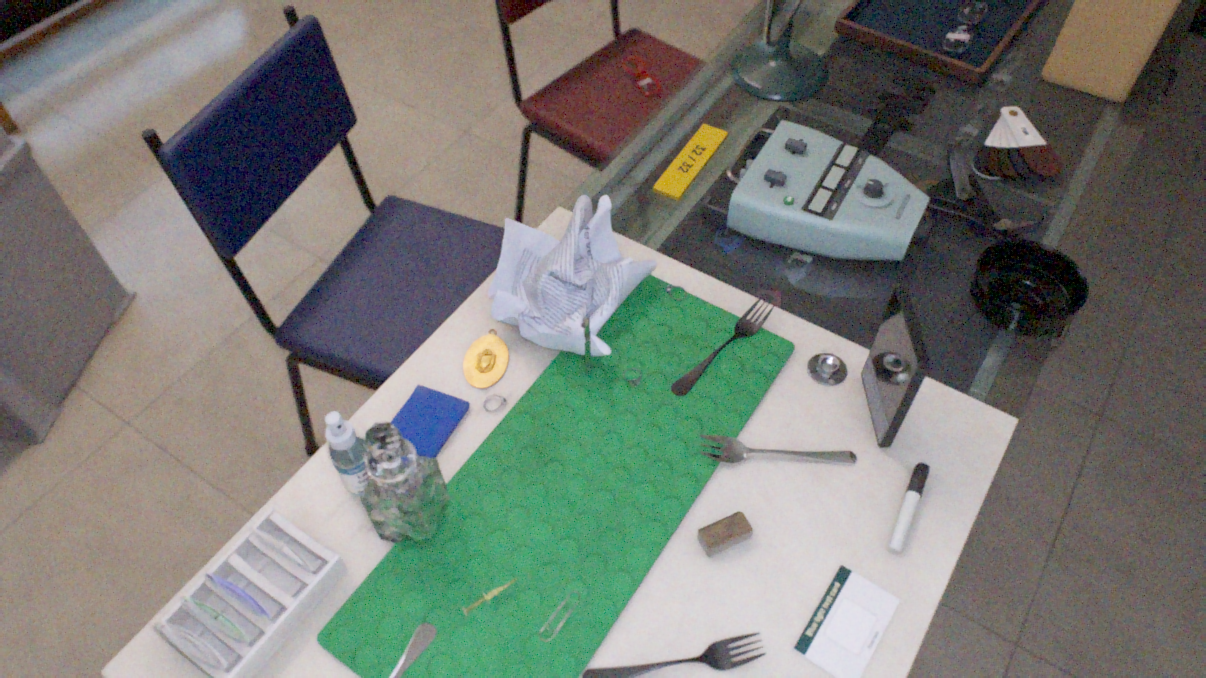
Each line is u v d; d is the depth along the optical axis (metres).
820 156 0.985
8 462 1.862
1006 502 1.766
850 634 0.712
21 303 1.800
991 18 1.244
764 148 0.995
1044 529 1.728
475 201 2.337
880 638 0.710
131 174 2.427
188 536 1.749
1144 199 2.299
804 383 0.868
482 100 2.607
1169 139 2.446
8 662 1.601
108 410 1.941
